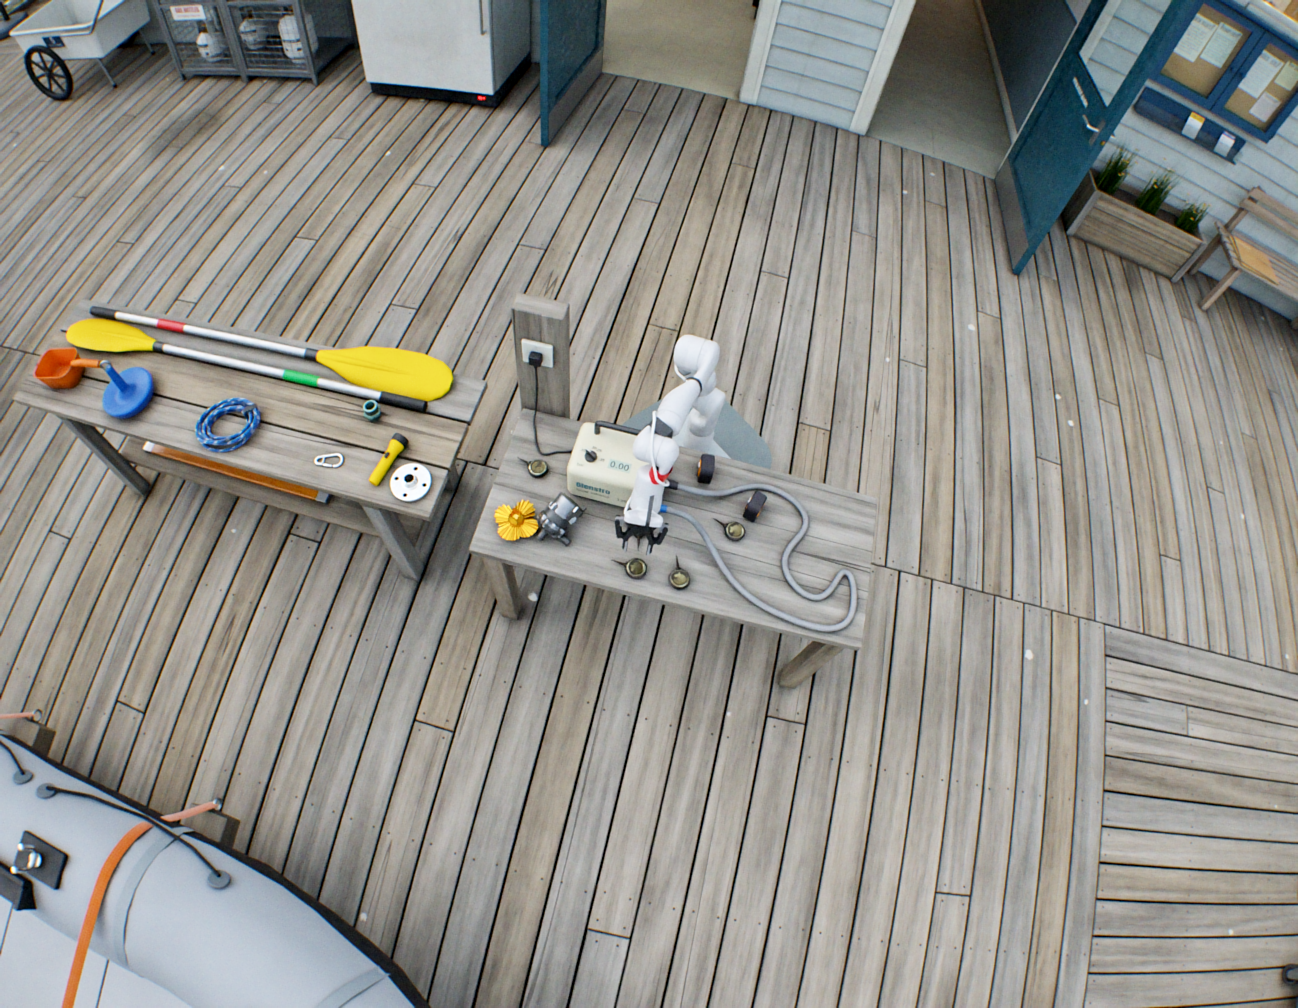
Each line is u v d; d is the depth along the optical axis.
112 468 2.188
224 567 2.324
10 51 3.862
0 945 1.293
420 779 2.127
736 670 2.434
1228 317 3.897
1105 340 3.502
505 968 1.906
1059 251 3.802
